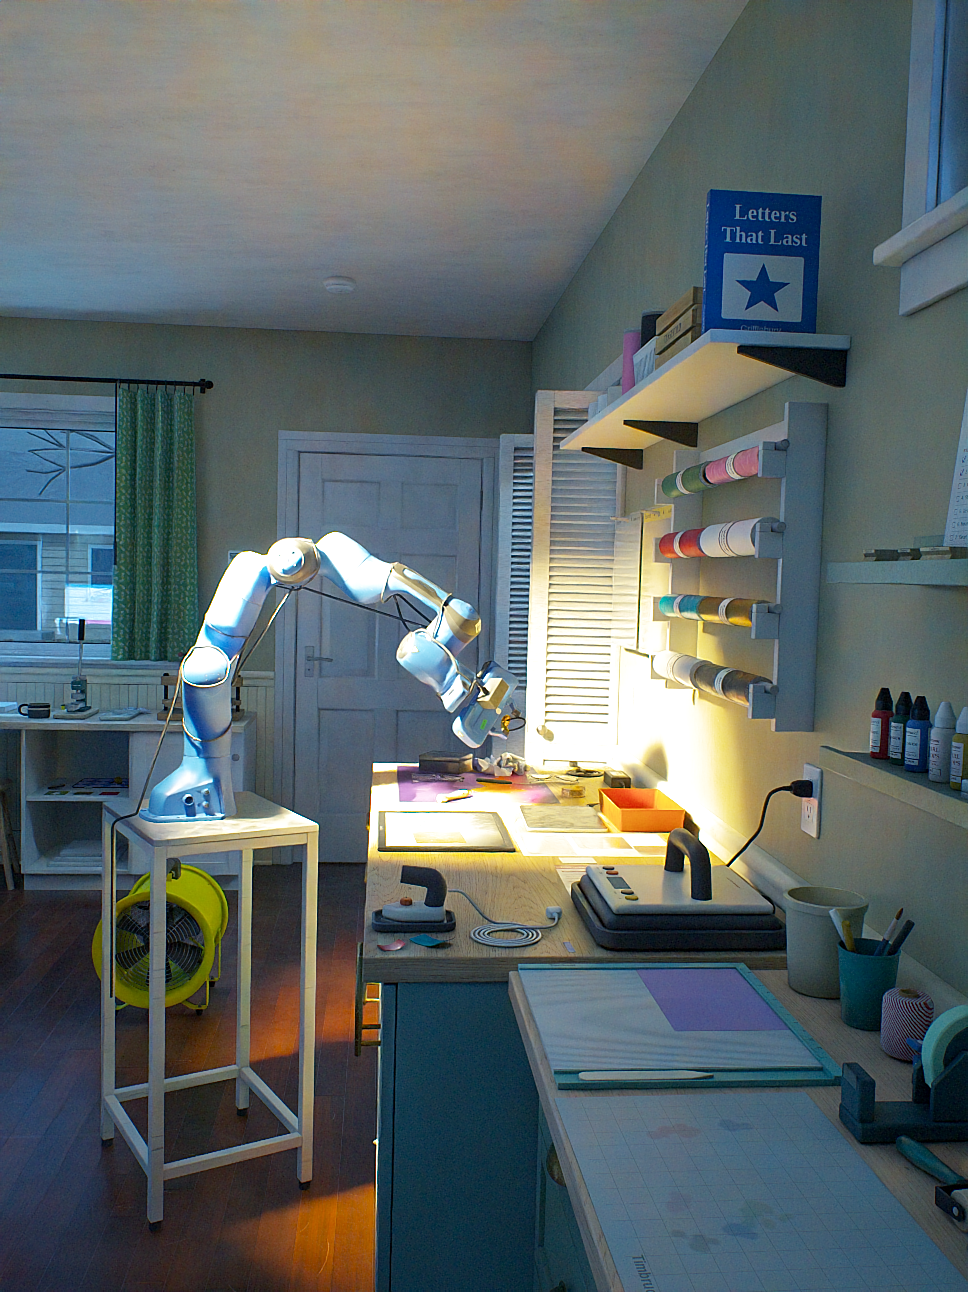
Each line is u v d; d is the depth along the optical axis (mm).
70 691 5592
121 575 5459
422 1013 1651
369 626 5711
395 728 5752
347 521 5670
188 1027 3656
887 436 1635
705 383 2114
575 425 3495
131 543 5505
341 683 5711
